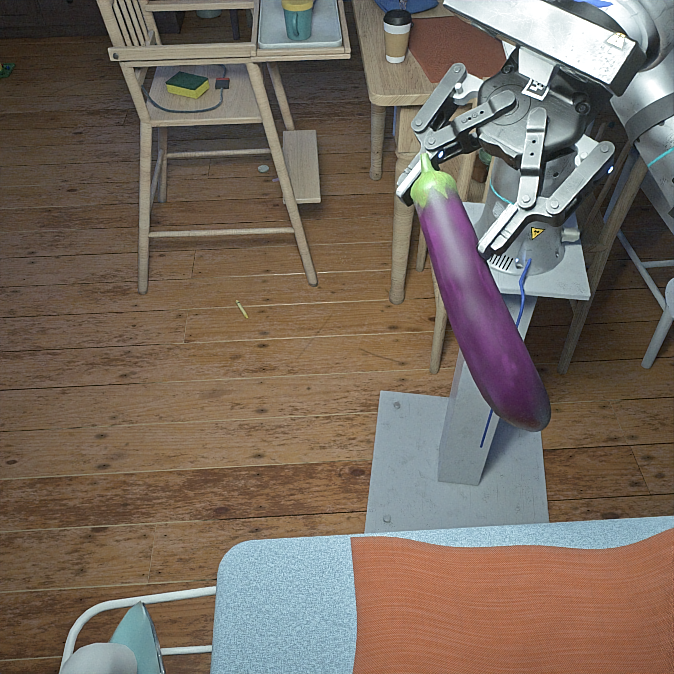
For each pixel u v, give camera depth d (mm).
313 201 1911
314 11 1719
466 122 446
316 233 2271
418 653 518
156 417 1741
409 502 1551
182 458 1654
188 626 1373
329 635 528
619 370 1839
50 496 1584
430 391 1794
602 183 2463
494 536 585
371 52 1555
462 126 447
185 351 1901
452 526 1509
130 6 1683
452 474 1554
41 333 1955
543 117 424
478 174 1670
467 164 1325
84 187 2472
